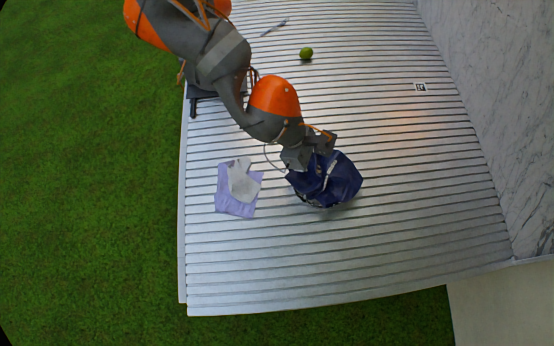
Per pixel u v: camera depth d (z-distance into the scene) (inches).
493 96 40.52
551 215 30.75
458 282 57.59
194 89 49.45
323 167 40.31
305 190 39.20
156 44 23.92
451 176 43.61
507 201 39.70
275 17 58.05
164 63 91.57
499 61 37.62
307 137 32.64
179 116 82.94
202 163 45.02
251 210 41.82
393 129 46.92
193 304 36.91
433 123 47.90
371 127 47.42
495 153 41.87
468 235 39.78
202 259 39.34
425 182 43.23
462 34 45.43
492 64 39.36
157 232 69.76
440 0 49.61
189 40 23.29
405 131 46.77
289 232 40.72
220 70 24.62
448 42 50.33
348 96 49.55
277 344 59.59
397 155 45.08
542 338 32.40
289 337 60.18
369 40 55.27
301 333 60.49
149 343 59.16
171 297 63.62
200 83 48.40
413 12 59.03
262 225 41.16
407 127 47.06
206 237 40.55
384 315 61.48
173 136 80.36
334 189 40.02
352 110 48.41
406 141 46.03
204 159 45.53
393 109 48.46
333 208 41.96
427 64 52.66
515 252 37.87
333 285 37.79
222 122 47.85
